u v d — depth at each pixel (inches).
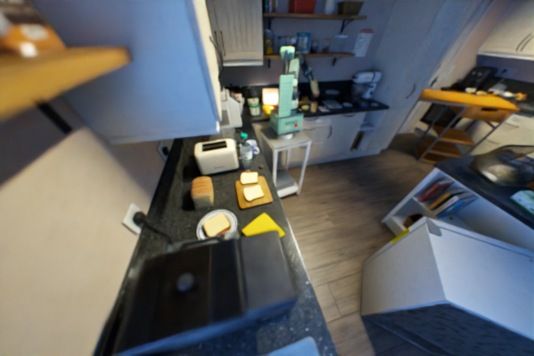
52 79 7.53
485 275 28.08
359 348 44.33
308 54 70.65
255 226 30.99
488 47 94.62
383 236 68.29
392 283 39.65
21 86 6.35
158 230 25.71
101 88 15.70
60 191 13.79
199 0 18.60
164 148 33.17
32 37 9.94
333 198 83.23
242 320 13.32
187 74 16.61
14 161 11.28
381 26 76.89
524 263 29.59
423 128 126.57
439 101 83.88
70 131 15.32
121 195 20.54
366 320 48.59
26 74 6.57
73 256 13.92
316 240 66.71
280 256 15.54
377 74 78.99
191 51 15.45
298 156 92.09
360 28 75.34
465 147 105.19
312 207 78.93
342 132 87.73
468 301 25.36
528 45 82.30
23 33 9.57
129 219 20.75
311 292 24.25
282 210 35.06
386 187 89.38
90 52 10.51
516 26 84.68
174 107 18.43
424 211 61.36
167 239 28.73
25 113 12.35
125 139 20.31
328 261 60.76
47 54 9.62
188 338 12.51
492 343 27.81
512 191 39.89
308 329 21.28
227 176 42.82
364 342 45.19
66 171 14.54
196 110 19.24
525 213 35.13
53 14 12.07
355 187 89.14
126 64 14.95
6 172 10.81
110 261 17.38
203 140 56.18
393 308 36.36
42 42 10.39
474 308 24.73
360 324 47.92
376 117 90.47
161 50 14.88
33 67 6.89
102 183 18.06
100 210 17.24
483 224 46.46
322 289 54.24
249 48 59.07
